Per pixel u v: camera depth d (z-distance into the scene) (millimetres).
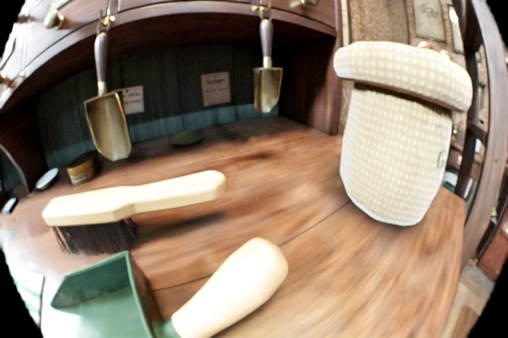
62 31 70
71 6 62
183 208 169
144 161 269
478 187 84
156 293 84
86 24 93
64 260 67
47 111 179
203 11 168
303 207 170
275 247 78
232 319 57
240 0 182
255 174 230
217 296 60
